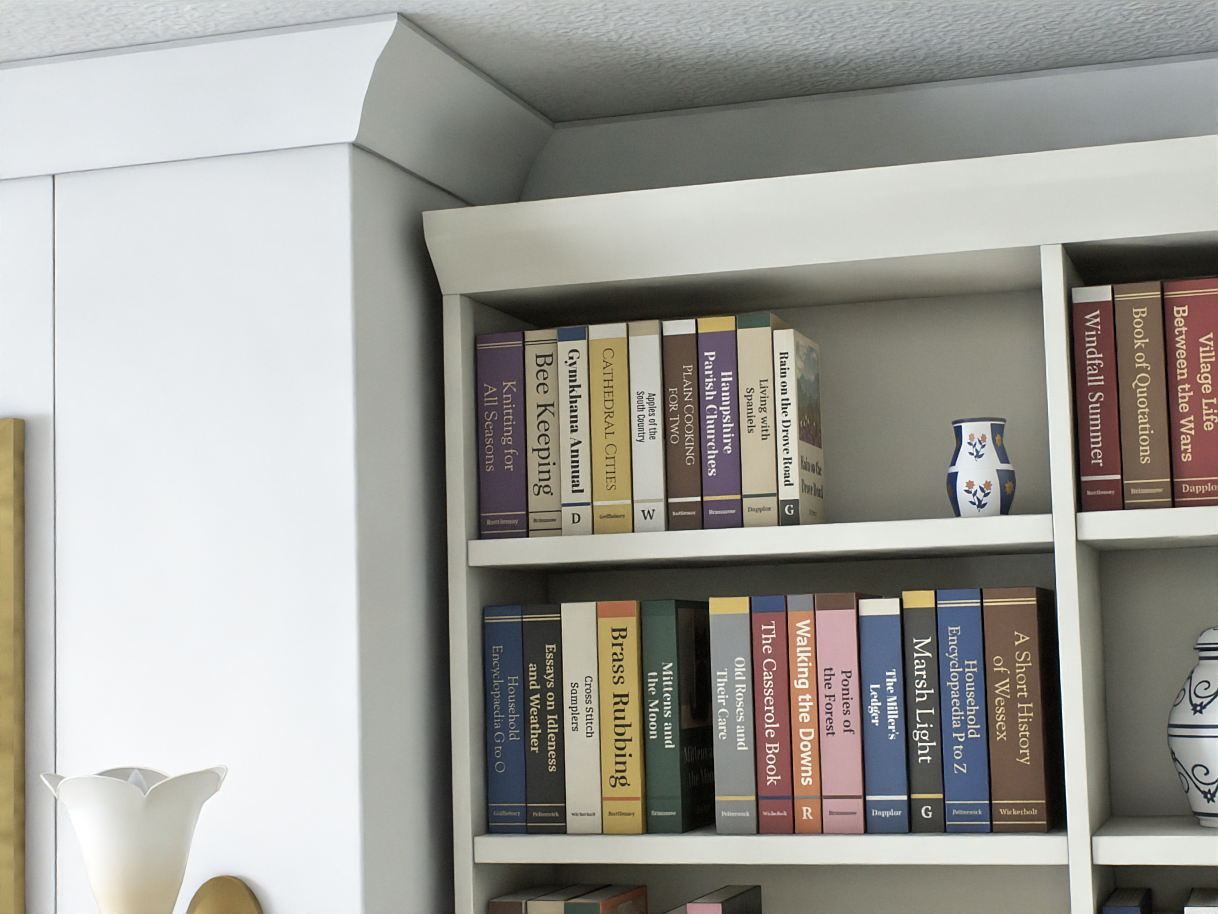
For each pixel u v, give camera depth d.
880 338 2.090
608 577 2.155
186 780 1.670
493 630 1.982
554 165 2.199
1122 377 1.817
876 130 2.096
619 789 1.921
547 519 1.972
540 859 1.919
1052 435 1.807
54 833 1.907
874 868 2.049
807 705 1.878
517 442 1.985
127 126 1.917
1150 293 1.815
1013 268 1.933
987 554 2.009
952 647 1.849
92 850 1.679
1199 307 1.808
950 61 1.975
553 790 1.947
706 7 1.791
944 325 2.072
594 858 1.904
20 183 1.973
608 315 2.134
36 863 1.910
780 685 1.886
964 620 1.847
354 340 1.858
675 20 1.825
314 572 1.849
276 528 1.864
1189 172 1.753
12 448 1.930
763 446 1.913
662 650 1.930
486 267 1.961
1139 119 2.030
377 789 1.851
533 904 1.949
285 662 1.851
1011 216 1.813
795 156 2.133
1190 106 2.011
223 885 1.839
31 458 1.945
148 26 1.802
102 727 1.901
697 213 1.878
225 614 1.872
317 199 1.878
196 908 1.840
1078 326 1.831
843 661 1.870
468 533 1.972
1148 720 1.983
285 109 1.870
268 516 1.867
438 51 1.869
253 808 1.849
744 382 1.923
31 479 1.944
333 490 1.850
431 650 1.983
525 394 1.993
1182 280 1.815
